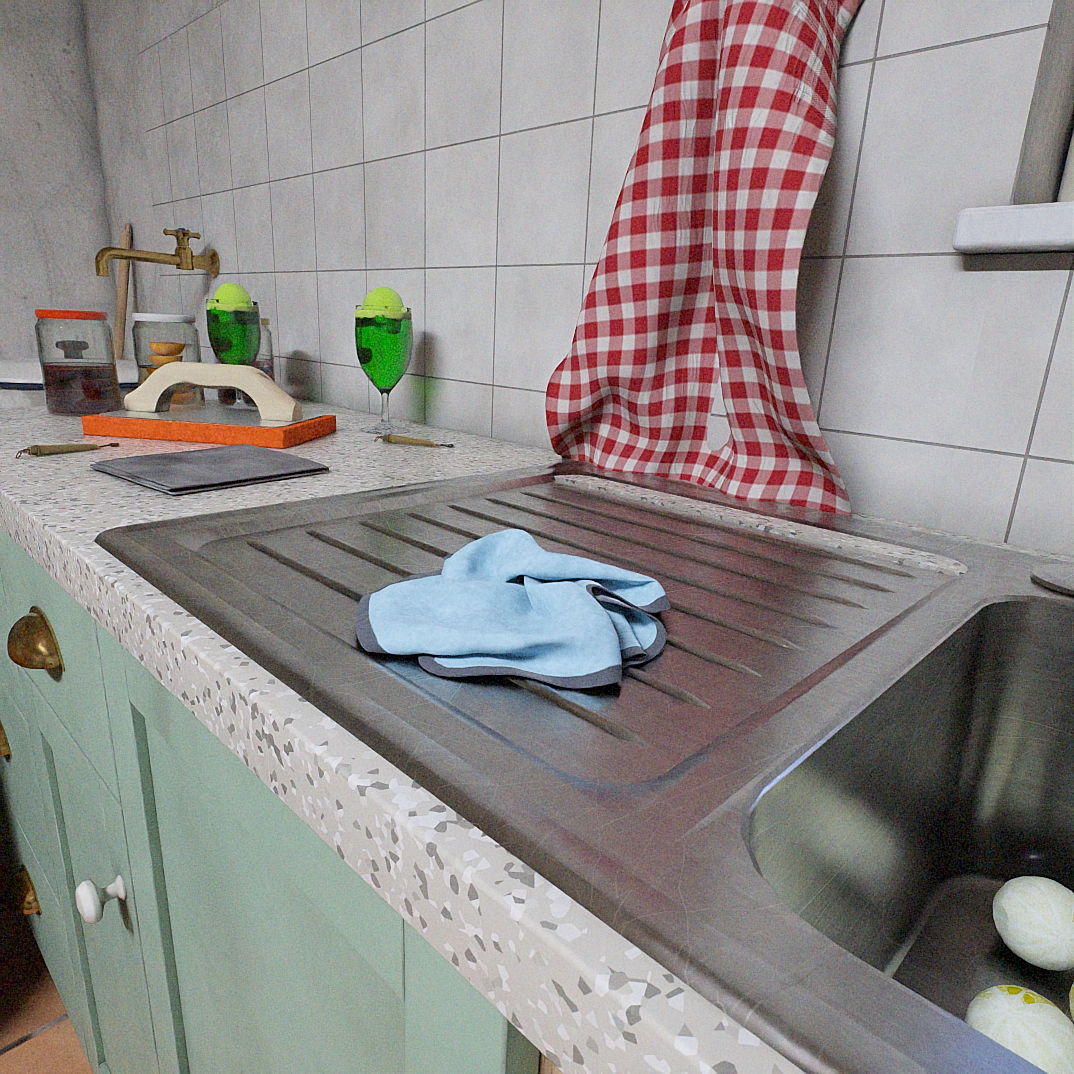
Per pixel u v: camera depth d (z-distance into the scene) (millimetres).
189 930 507
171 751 460
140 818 515
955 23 552
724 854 219
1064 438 550
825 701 313
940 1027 167
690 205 680
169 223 1617
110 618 433
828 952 185
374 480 704
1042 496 567
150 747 493
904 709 361
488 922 206
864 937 385
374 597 394
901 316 614
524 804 236
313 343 1282
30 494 595
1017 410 568
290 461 725
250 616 372
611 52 763
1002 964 434
